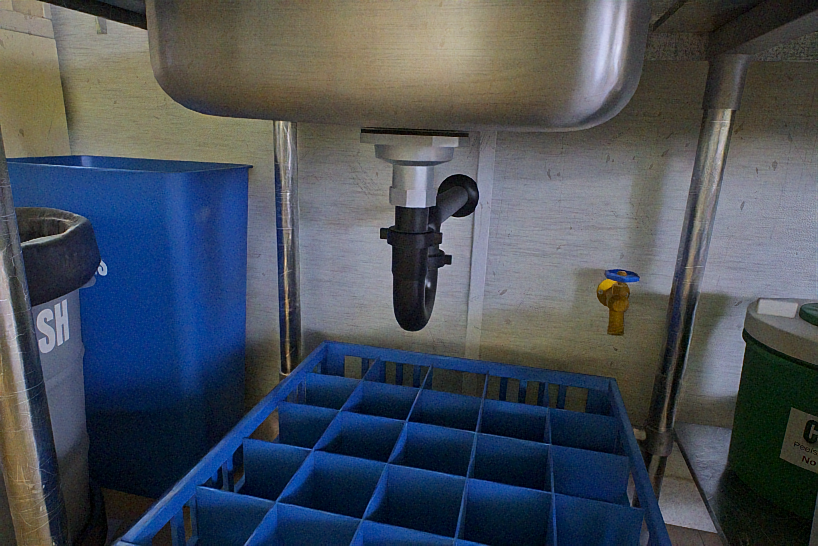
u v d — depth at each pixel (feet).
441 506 1.978
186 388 2.944
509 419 2.504
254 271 3.529
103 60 3.392
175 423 3.031
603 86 1.112
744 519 2.150
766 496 2.274
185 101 1.386
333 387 2.688
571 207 2.932
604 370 3.128
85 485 2.443
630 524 1.815
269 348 3.660
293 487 1.885
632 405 3.142
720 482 2.379
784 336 2.101
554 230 2.987
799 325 2.173
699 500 3.154
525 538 1.929
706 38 2.437
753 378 2.301
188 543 1.853
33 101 3.258
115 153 3.551
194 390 2.968
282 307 3.152
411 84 1.183
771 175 2.659
